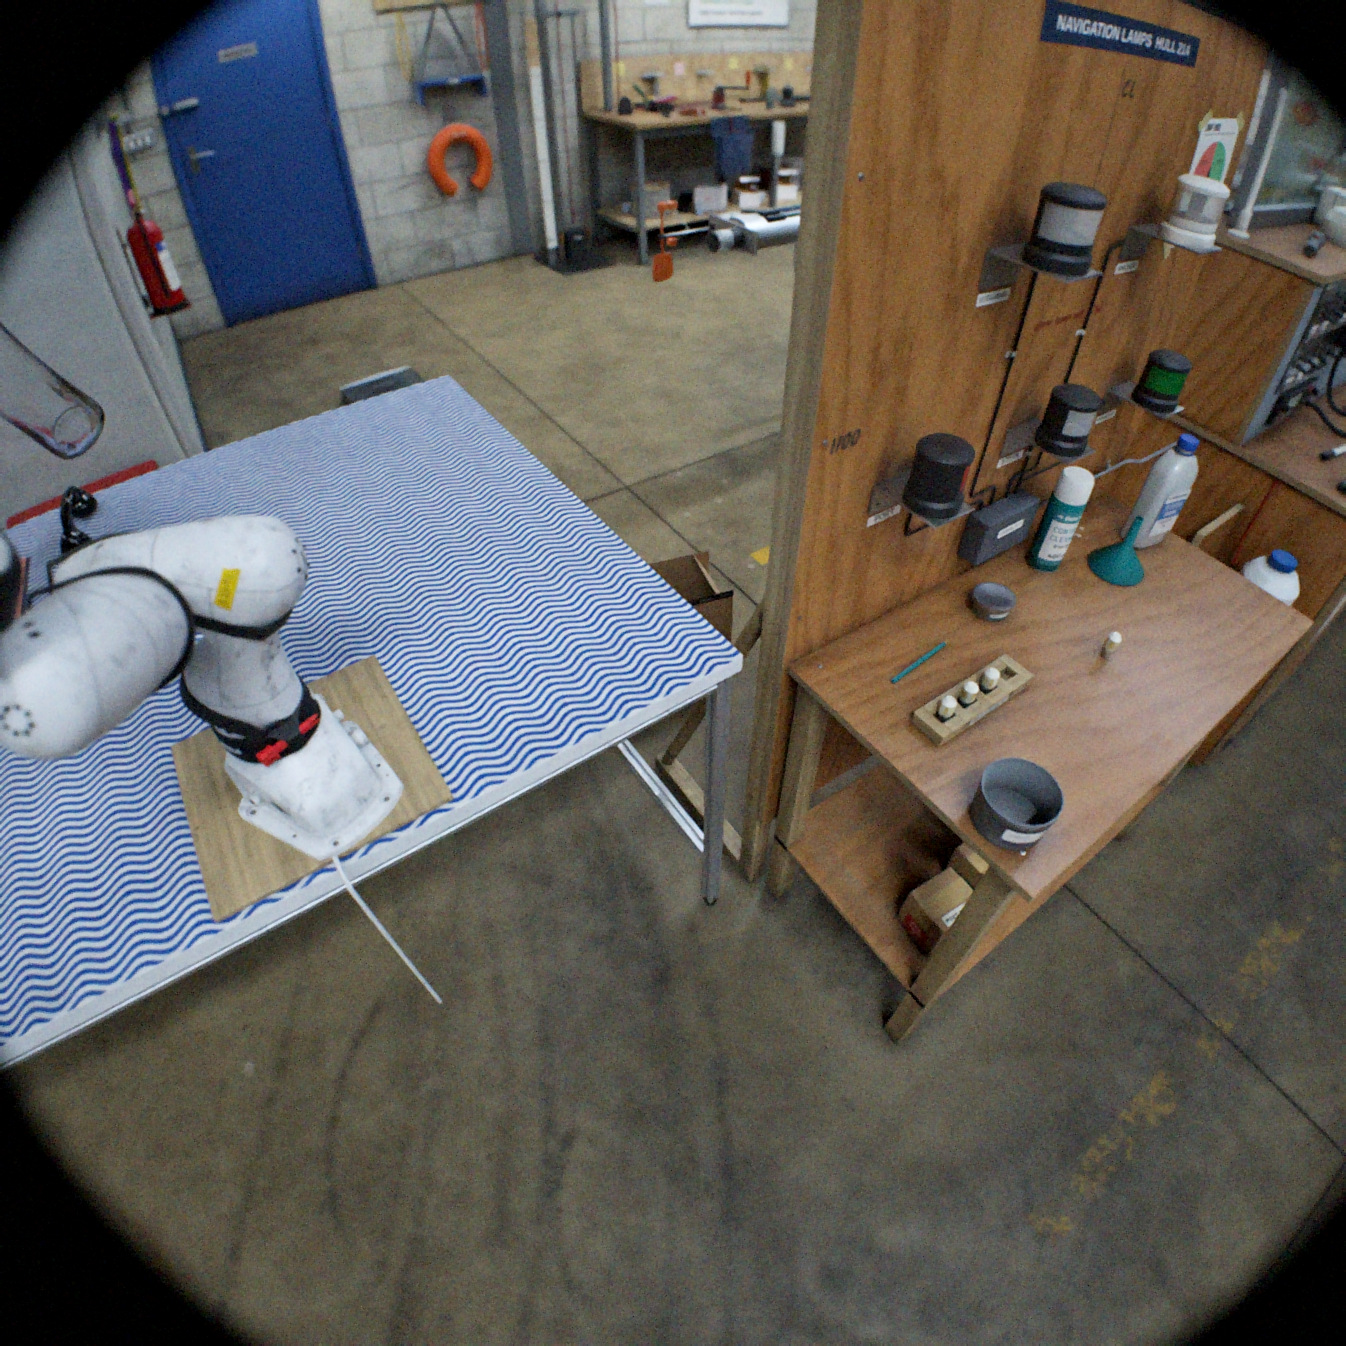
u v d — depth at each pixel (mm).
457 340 3974
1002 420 1114
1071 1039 1515
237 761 827
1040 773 970
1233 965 1621
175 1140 1301
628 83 4653
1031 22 665
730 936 1676
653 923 1694
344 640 1116
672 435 3260
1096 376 1212
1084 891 1764
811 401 852
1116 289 1080
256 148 3689
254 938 841
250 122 3582
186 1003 1504
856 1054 1499
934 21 608
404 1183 1296
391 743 969
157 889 815
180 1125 1324
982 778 950
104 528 1320
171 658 567
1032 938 1680
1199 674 1188
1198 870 1802
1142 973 1615
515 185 4715
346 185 4101
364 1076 1431
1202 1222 1241
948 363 945
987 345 971
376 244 4435
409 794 914
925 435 1015
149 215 3555
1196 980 1599
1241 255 1340
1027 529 1312
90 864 830
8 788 898
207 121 3439
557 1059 1478
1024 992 1590
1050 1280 1194
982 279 874
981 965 1635
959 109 691
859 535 1072
